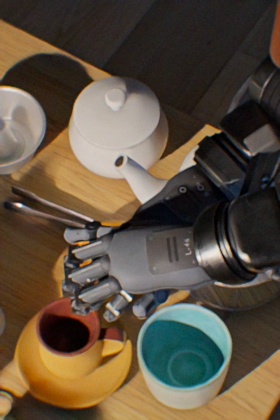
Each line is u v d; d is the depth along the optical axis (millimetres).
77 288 1006
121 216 1275
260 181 1018
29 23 2344
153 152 1252
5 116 1335
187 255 942
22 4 2367
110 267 959
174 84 2265
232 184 1005
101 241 974
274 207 907
